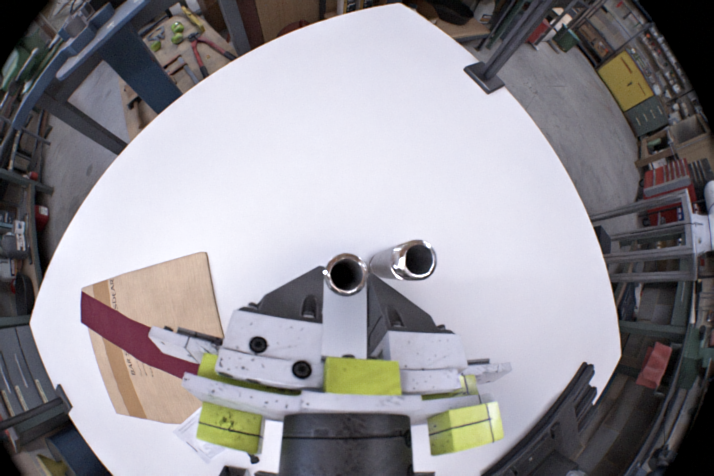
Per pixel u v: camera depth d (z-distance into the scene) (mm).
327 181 259
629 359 755
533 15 123
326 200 257
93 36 108
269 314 107
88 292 224
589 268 278
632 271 902
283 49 271
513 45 187
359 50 277
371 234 258
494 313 260
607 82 1344
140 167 247
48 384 404
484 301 260
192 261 240
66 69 107
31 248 597
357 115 267
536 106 1168
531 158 281
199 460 222
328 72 270
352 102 268
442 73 282
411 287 256
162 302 234
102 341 221
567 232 277
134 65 253
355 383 79
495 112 283
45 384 383
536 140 286
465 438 71
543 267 269
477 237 265
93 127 428
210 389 73
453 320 256
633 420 397
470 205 267
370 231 258
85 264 230
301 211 255
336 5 861
